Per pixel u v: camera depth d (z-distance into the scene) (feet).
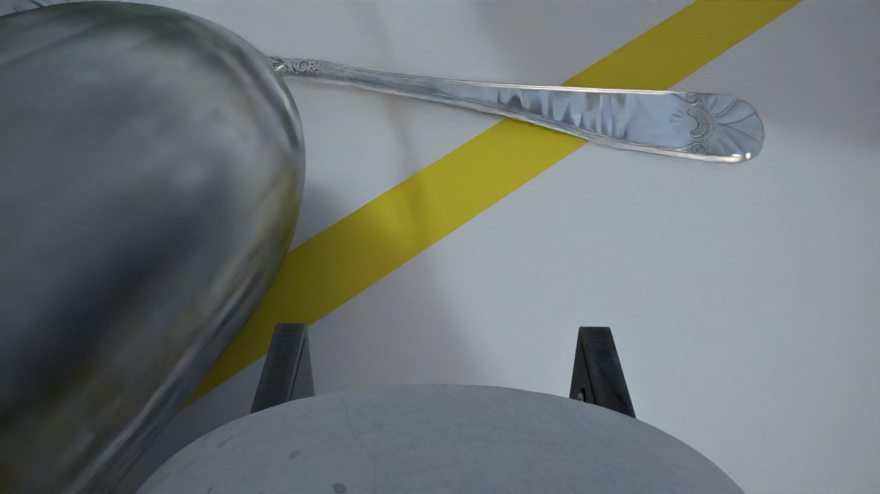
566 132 0.673
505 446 0.221
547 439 0.227
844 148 0.685
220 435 0.251
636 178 0.662
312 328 0.584
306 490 0.211
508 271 0.614
